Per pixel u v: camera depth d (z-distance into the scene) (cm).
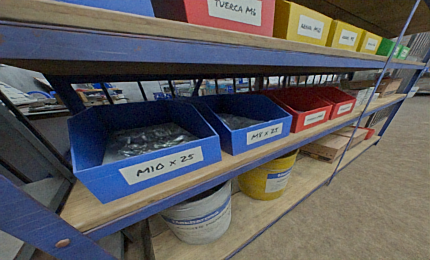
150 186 23.6
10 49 9.9
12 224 13.7
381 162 116.1
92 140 27.7
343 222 69.8
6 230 13.7
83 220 18.3
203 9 16.8
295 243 62.1
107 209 19.8
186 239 50.6
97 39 11.9
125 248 64.1
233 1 18.2
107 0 12.6
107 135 41.6
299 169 94.8
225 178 29.7
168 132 37.6
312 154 105.9
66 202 21.5
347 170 108.6
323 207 78.6
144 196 21.7
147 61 14.3
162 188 23.3
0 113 30.6
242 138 31.2
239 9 19.0
